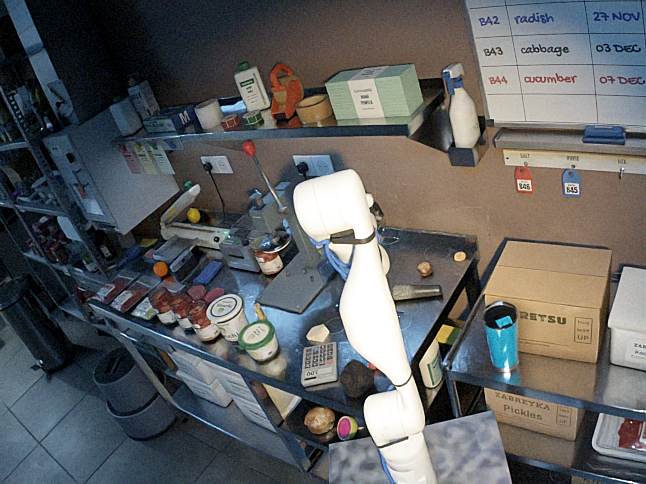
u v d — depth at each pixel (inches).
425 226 69.81
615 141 44.04
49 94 82.38
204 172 91.04
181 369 92.70
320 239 33.58
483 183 60.17
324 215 30.57
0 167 119.74
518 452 55.45
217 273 79.72
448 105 56.30
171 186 97.71
